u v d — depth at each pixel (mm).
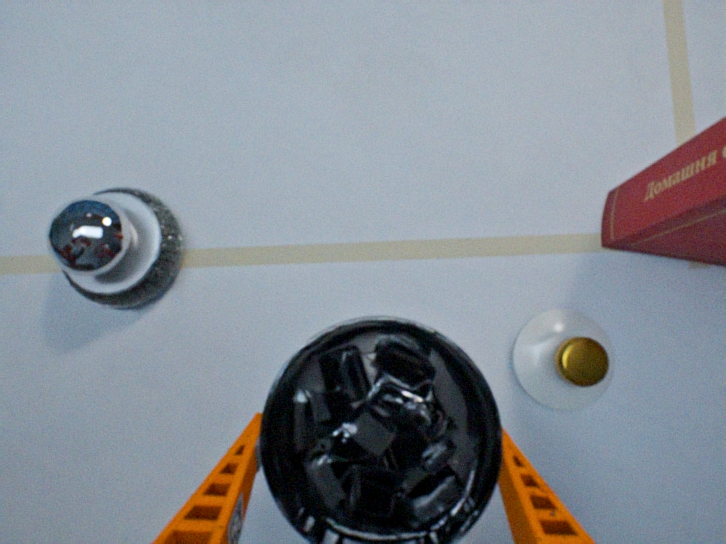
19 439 318
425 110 335
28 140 347
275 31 349
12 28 360
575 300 313
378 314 318
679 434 299
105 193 308
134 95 348
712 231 247
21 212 340
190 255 329
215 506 139
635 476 297
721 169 204
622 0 339
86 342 325
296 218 329
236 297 324
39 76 353
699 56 331
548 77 334
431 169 329
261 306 322
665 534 291
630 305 311
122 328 325
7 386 323
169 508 307
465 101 335
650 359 306
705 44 332
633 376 305
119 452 314
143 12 356
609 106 329
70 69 353
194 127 342
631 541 292
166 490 309
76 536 308
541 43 338
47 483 313
